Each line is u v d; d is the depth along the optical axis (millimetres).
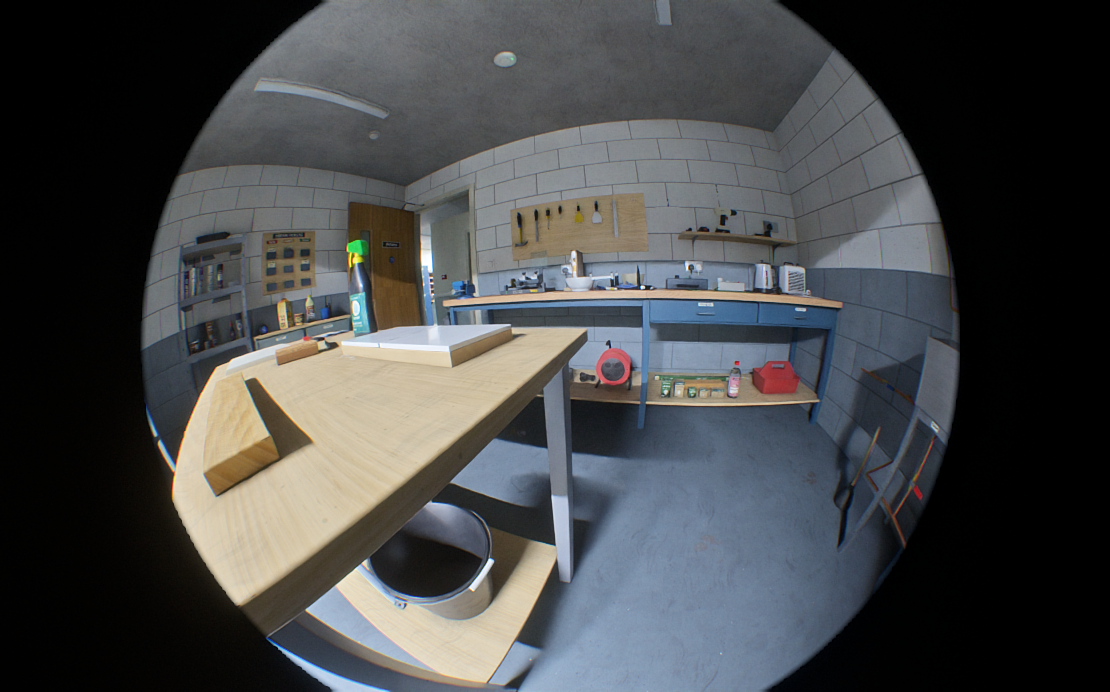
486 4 361
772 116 904
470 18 448
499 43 704
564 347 340
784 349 1604
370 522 73
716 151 1432
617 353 1704
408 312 2680
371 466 102
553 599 544
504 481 1184
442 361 277
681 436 1424
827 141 506
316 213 1524
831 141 467
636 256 1923
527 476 1222
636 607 470
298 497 64
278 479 68
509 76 1043
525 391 226
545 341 382
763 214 1434
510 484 1161
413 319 2760
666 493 988
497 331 368
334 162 1411
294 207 1267
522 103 1387
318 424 135
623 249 1922
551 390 449
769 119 963
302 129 732
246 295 970
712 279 1746
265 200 929
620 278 2010
